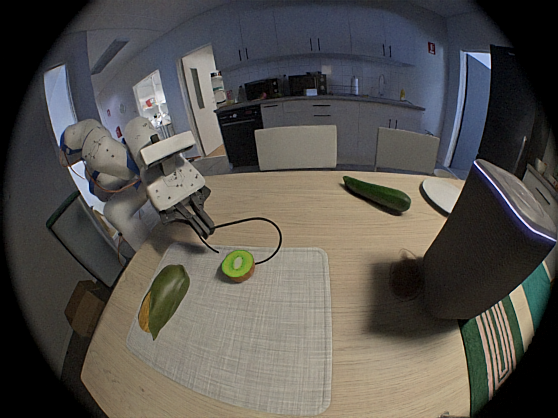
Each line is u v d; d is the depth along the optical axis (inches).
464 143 60.96
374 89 71.03
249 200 17.85
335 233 13.06
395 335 6.32
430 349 4.76
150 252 13.16
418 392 3.04
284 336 7.55
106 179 12.85
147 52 60.27
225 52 59.17
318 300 9.02
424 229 11.64
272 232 13.96
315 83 62.89
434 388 2.70
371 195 14.67
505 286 2.11
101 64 36.82
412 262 9.62
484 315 4.04
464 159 67.16
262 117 73.40
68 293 21.43
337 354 6.38
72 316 18.02
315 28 47.62
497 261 2.36
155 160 7.19
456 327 4.88
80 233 26.85
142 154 6.57
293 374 5.78
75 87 17.90
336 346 6.75
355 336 6.97
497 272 2.33
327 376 5.45
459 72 36.87
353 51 52.12
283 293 9.67
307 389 5.02
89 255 29.56
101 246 35.33
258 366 6.23
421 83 58.92
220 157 115.01
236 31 51.14
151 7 21.92
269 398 4.74
